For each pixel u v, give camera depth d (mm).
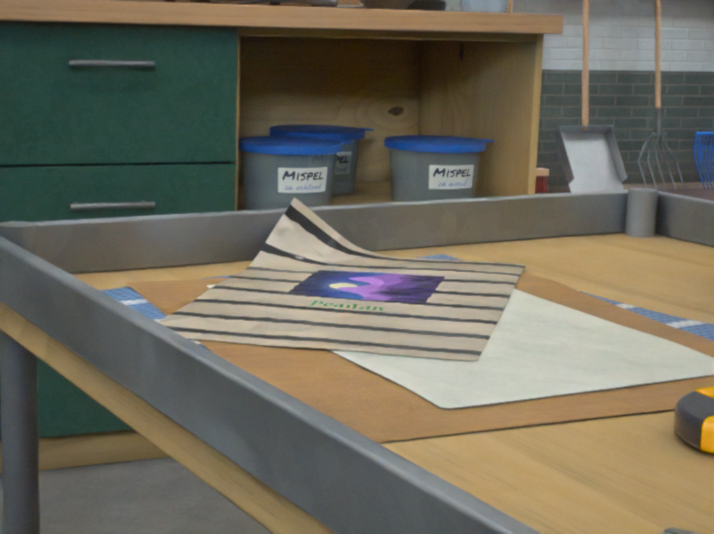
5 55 2376
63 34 2408
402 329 731
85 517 2366
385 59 3285
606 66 7187
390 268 907
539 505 487
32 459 853
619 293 866
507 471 522
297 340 698
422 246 1010
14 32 2374
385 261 937
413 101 3335
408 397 609
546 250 1016
